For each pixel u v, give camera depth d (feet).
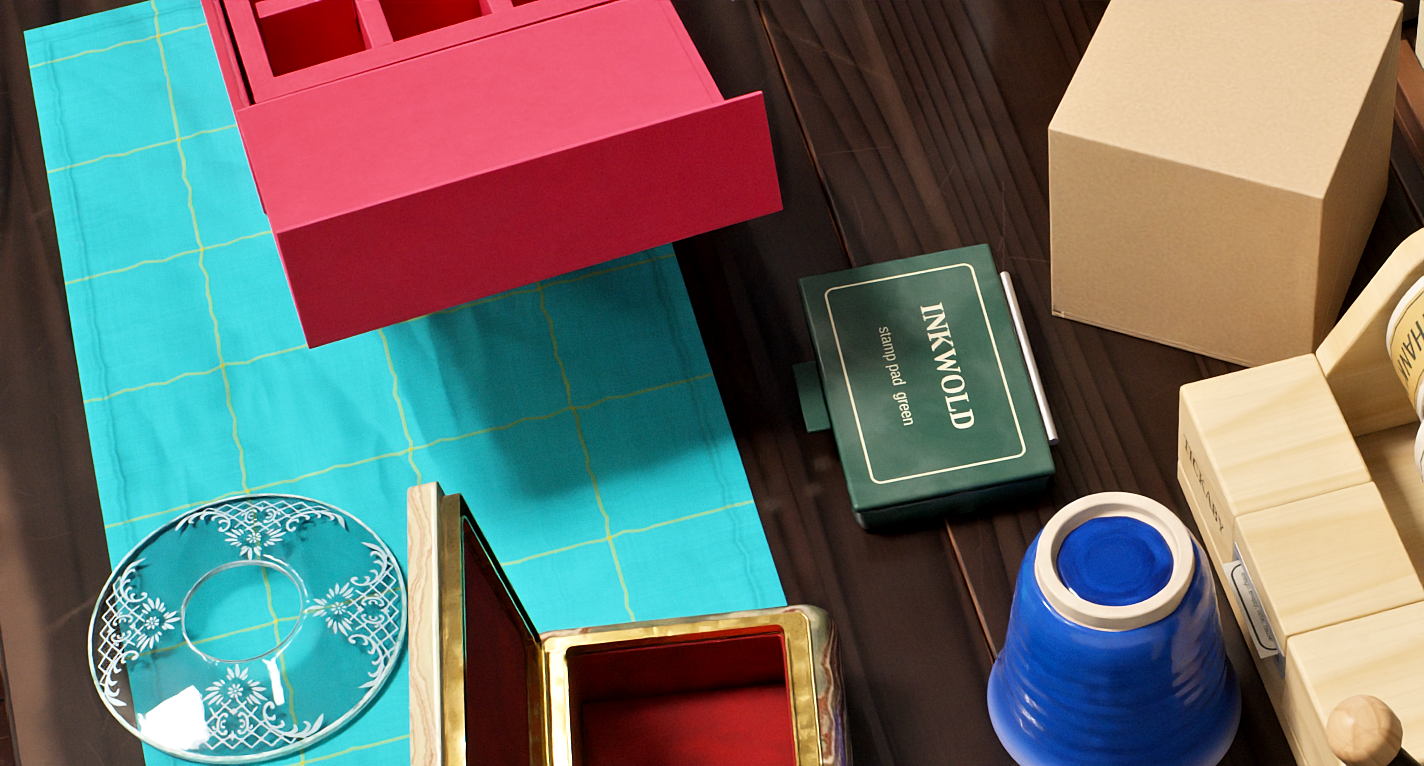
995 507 3.980
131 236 4.232
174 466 4.013
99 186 4.283
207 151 4.318
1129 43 3.970
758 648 3.687
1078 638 3.570
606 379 4.090
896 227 4.239
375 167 3.968
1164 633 3.574
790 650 3.659
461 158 3.964
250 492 3.990
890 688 3.830
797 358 4.114
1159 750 3.690
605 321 4.145
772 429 4.049
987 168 4.298
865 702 3.818
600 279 4.185
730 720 3.710
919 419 3.982
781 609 3.700
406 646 3.858
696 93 4.023
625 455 4.022
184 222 4.245
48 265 4.209
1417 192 4.274
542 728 3.579
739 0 4.478
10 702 3.815
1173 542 3.622
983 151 4.315
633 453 4.023
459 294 3.739
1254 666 3.847
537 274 3.761
